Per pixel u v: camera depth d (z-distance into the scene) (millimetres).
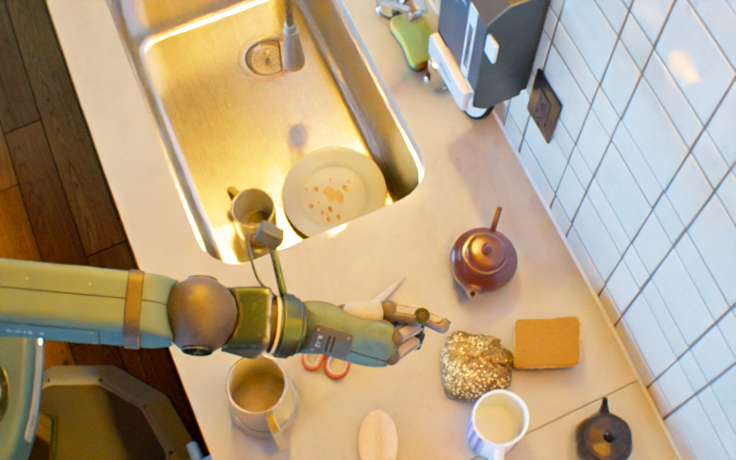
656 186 1218
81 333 924
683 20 1004
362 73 1820
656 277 1319
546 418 1489
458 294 1566
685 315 1274
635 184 1274
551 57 1374
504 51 1360
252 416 1388
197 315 932
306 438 1476
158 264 1581
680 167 1141
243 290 975
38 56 2749
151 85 1991
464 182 1641
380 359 981
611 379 1513
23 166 2613
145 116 1686
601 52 1219
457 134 1675
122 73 1719
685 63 1035
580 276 1578
